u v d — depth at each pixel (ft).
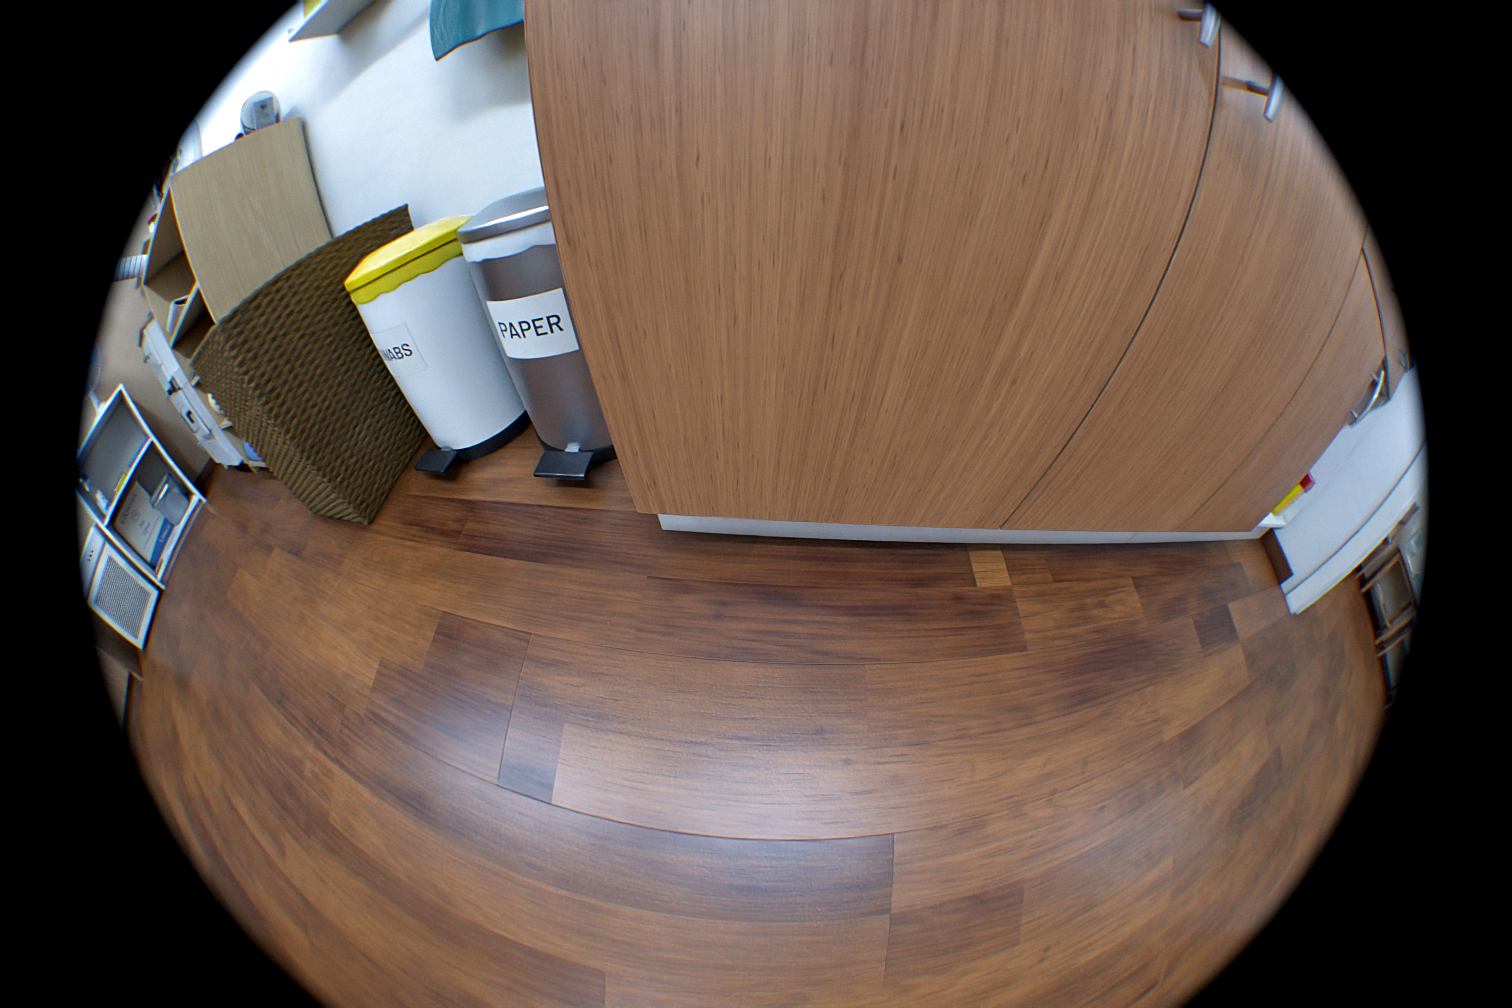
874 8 0.213
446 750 0.925
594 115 0.372
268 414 0.779
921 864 0.771
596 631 1.308
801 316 0.682
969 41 0.222
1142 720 0.934
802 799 0.956
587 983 0.432
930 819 0.875
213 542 1.197
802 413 0.878
